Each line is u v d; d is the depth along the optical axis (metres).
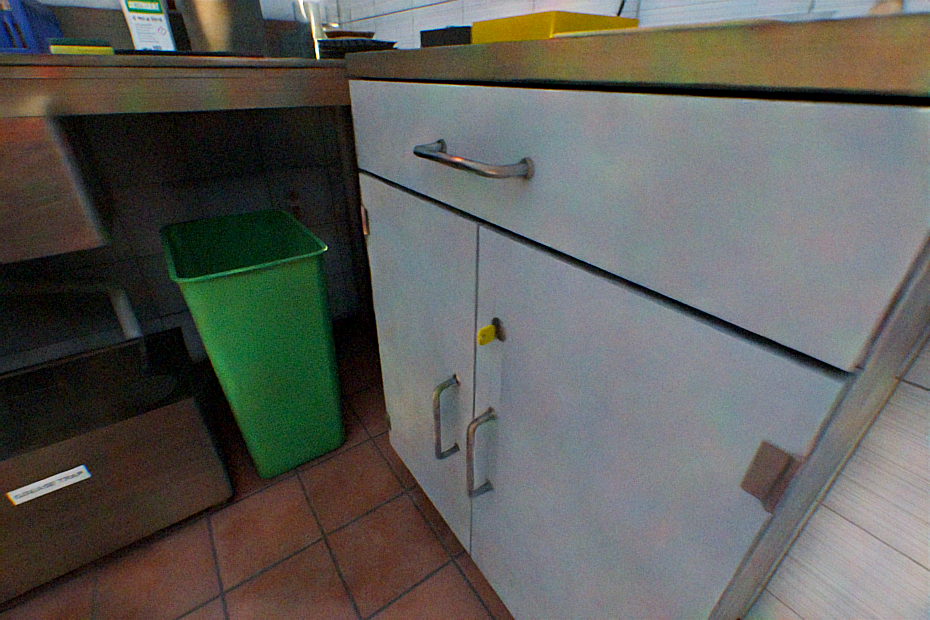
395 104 0.530
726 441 0.290
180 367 0.890
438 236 0.535
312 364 0.953
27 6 0.614
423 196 0.561
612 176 0.304
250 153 1.277
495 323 0.481
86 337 1.227
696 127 0.249
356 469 1.060
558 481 0.469
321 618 0.771
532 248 0.398
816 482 0.402
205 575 0.836
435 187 0.507
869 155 0.192
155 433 0.796
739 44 0.220
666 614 0.387
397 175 0.580
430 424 0.744
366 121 0.612
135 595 0.803
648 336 0.318
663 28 0.254
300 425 1.010
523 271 0.416
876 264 0.201
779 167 0.221
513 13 0.719
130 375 0.868
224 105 0.627
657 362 0.318
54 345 1.191
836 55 0.192
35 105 0.518
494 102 0.383
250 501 0.980
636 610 0.420
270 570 0.845
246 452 1.105
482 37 0.440
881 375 0.320
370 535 0.910
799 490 0.315
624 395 0.354
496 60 0.366
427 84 0.461
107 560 0.860
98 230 0.745
